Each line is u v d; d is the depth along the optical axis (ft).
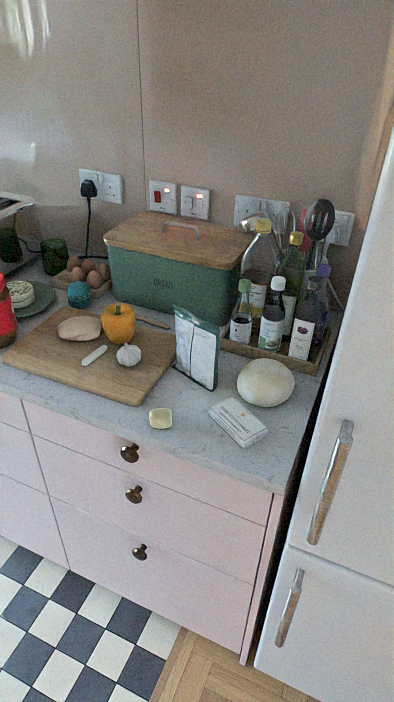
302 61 3.220
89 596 4.929
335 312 4.115
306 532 2.832
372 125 3.259
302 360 3.373
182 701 4.203
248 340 3.589
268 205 3.863
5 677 4.323
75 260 4.392
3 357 3.386
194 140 3.846
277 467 2.711
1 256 4.299
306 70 3.240
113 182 4.361
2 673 4.349
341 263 3.911
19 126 4.483
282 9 3.102
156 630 4.676
